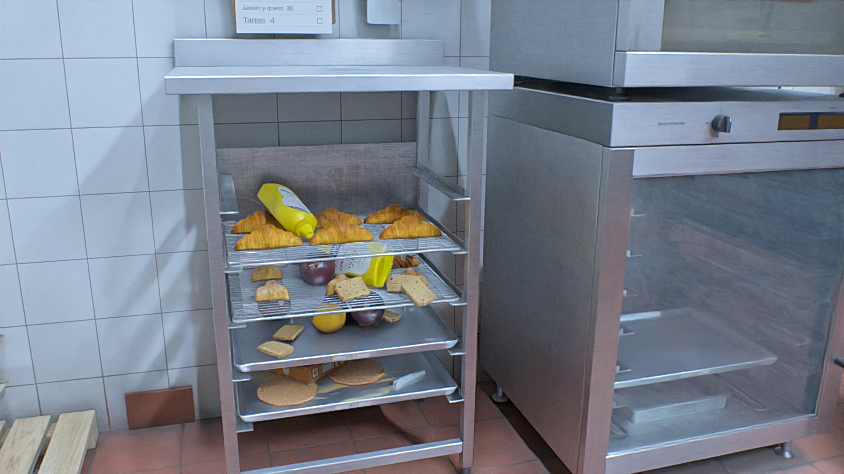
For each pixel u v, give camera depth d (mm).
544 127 1431
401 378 1549
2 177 1497
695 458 1453
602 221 1240
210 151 1203
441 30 1693
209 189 1220
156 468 1567
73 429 1590
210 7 1530
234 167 1585
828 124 1321
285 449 1649
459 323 1920
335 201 1675
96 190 1561
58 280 1587
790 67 1230
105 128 1532
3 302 1564
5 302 1565
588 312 1310
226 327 1294
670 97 1318
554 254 1429
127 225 1600
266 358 1413
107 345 1658
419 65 1673
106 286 1622
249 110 1612
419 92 1648
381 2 1590
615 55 1161
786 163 1320
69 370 1647
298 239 1400
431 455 1502
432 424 1765
